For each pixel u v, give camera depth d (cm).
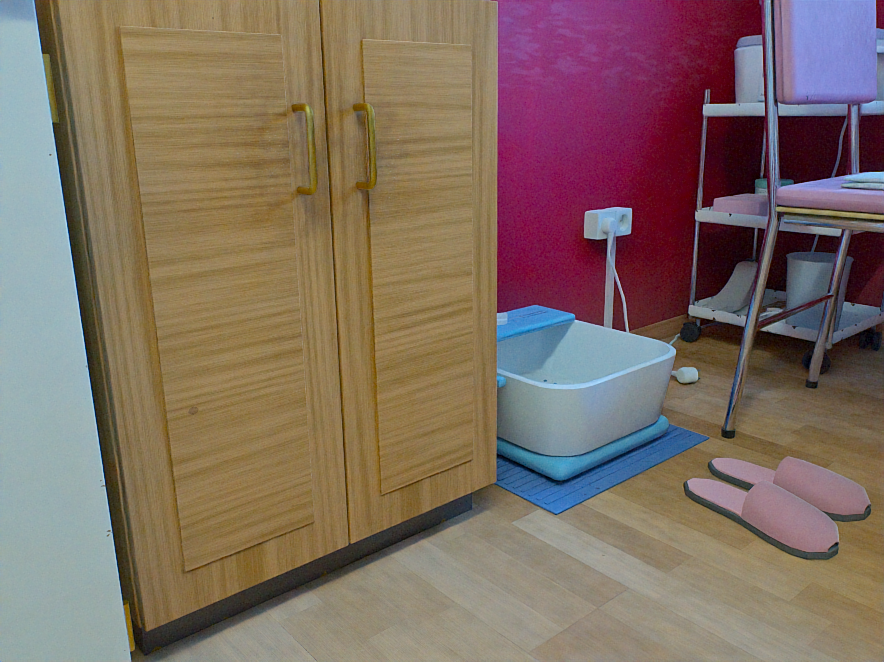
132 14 72.4
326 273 91.9
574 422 127.2
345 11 86.7
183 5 75.2
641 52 186.0
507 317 160.5
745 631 94.2
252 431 89.3
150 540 84.0
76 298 62.7
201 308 82.3
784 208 133.1
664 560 109.3
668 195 204.7
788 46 127.7
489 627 95.7
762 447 144.9
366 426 100.4
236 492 89.5
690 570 106.8
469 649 91.9
